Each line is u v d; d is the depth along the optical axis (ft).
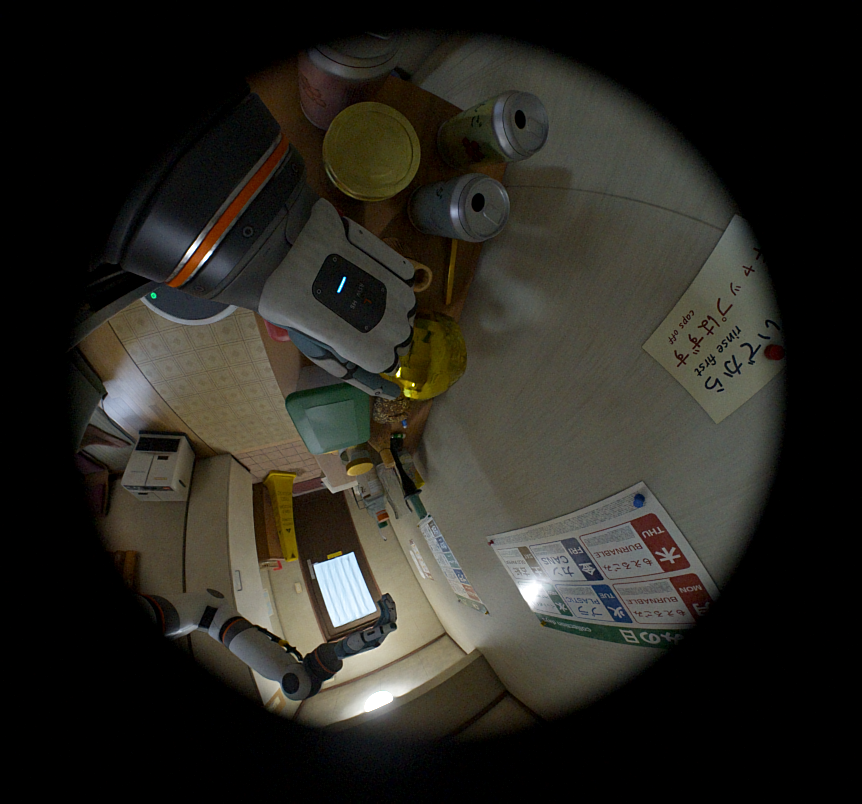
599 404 0.581
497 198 0.406
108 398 1.215
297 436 4.815
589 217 0.433
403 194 0.574
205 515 2.549
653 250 0.307
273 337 0.554
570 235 0.518
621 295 0.439
